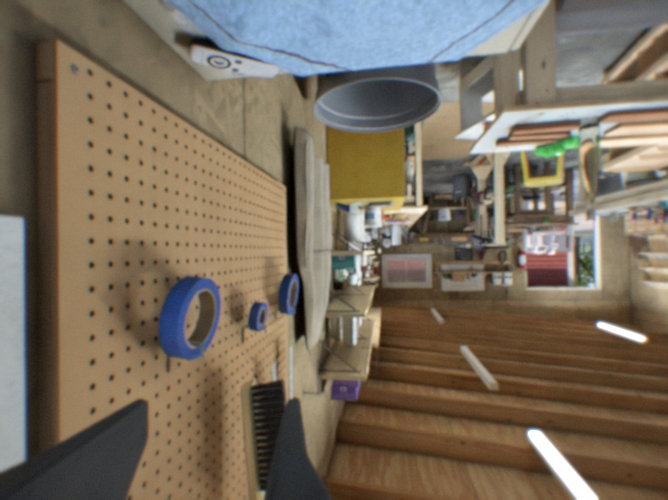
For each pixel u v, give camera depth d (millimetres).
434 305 7846
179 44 536
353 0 415
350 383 1700
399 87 1560
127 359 411
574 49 2125
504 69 1406
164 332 429
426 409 2816
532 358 4402
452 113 3077
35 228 330
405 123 1562
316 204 1290
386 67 1138
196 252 565
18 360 301
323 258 1428
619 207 3604
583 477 2087
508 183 5311
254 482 633
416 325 5806
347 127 1597
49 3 347
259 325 719
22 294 306
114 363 391
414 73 1161
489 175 5038
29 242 324
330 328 1871
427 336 5187
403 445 2245
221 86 714
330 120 1530
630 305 7259
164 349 441
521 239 7210
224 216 665
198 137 577
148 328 448
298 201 1145
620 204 3471
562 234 10732
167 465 482
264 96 973
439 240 7453
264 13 438
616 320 7296
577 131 1254
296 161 1140
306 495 57
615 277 7305
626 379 3696
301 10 457
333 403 2110
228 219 682
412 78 1147
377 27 481
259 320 747
